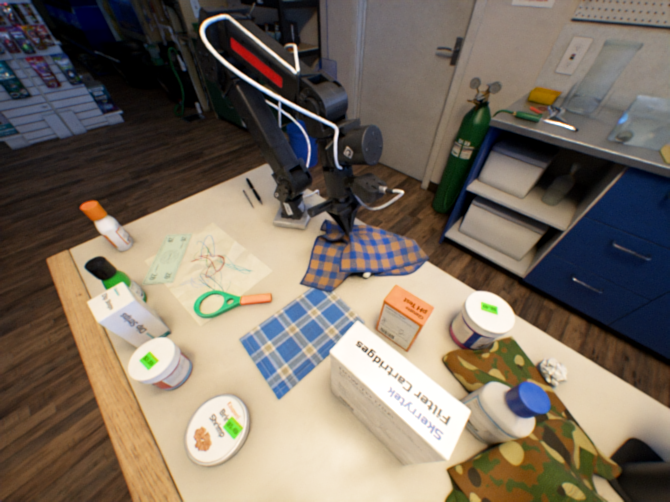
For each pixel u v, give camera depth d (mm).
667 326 1180
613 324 1337
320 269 561
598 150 1007
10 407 1152
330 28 2158
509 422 296
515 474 312
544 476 295
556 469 296
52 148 2804
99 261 428
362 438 368
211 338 465
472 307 408
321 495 327
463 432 374
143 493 326
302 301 516
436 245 1874
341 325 481
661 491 299
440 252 1827
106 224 554
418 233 1958
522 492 299
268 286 543
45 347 1336
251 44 406
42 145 2849
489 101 1660
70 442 1070
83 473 1005
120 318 380
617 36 1179
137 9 3504
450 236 1786
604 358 1333
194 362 436
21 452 1046
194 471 341
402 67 1996
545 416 362
